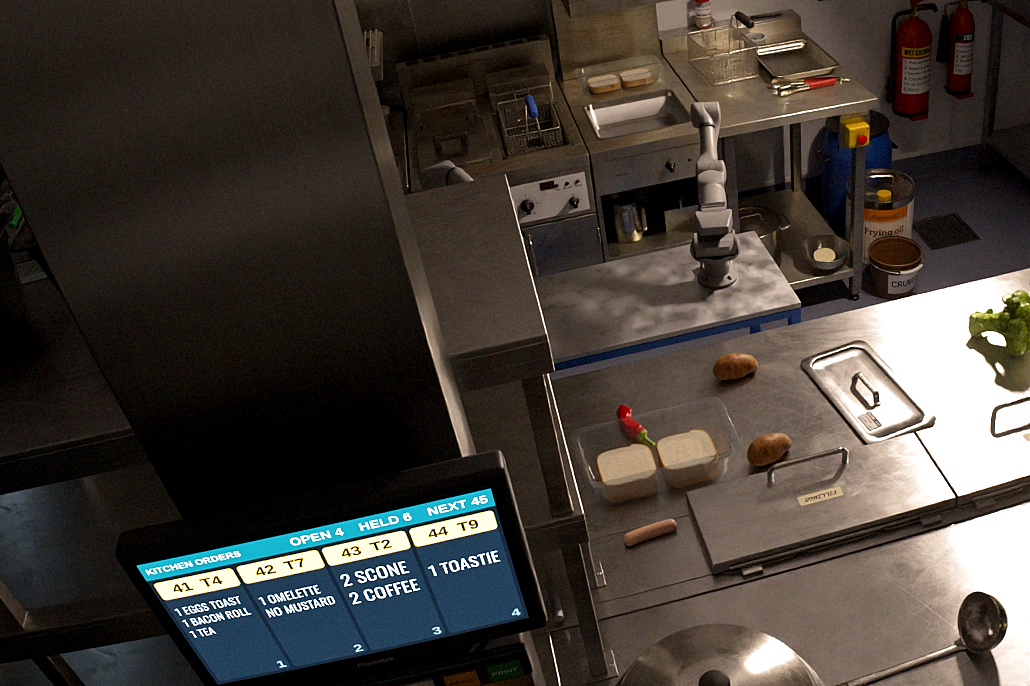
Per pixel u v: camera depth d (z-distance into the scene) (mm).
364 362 913
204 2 693
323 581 951
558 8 3570
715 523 1841
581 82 3710
